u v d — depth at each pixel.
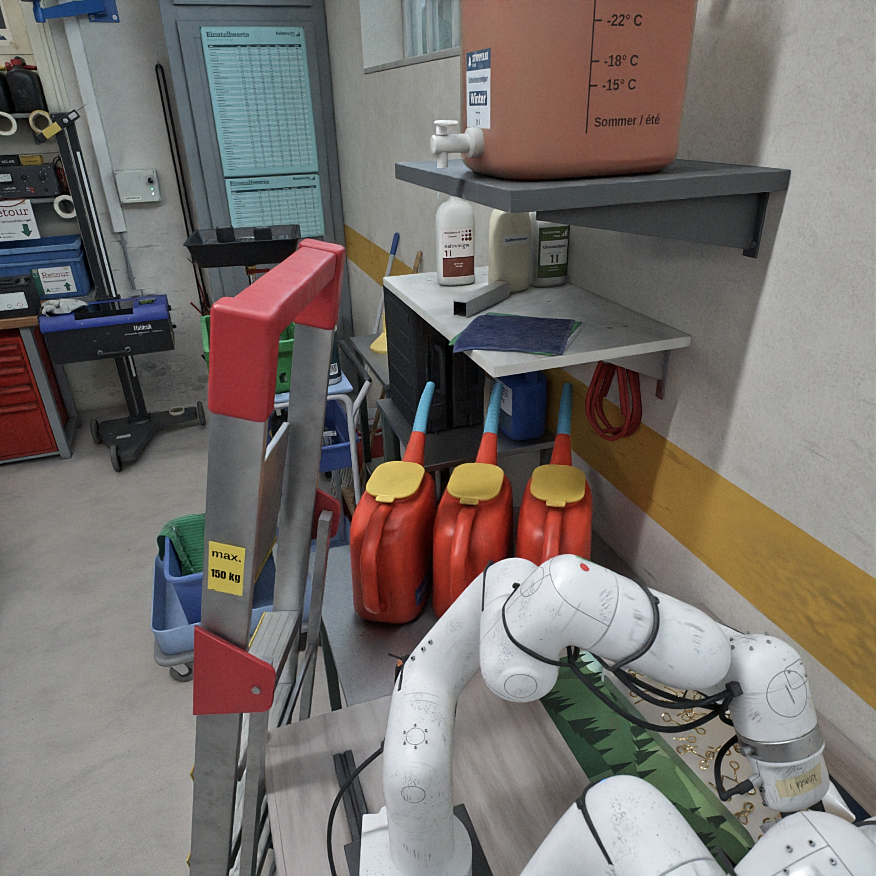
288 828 0.970
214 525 0.807
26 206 3.699
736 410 1.202
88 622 2.644
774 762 0.628
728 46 1.075
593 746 1.076
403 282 1.724
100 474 3.727
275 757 1.077
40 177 3.692
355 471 2.210
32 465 3.846
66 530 3.234
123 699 2.291
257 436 0.751
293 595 1.345
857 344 0.951
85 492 3.554
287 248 2.775
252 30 3.533
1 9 3.528
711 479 1.299
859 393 0.961
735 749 1.056
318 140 3.875
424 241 2.716
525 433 1.840
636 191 0.931
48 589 2.835
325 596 1.564
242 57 3.572
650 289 1.376
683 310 1.290
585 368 1.680
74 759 2.084
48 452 3.868
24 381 3.664
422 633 1.446
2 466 3.846
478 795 1.008
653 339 1.263
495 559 1.384
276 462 1.102
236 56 3.562
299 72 3.696
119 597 2.775
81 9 3.387
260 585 2.581
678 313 1.306
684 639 0.604
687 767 1.017
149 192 3.883
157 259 4.127
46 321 3.448
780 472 1.129
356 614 1.506
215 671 0.896
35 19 3.222
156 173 3.877
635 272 1.414
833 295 0.973
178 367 4.447
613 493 1.657
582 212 0.969
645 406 1.464
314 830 0.966
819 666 1.122
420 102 2.475
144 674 2.391
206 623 0.874
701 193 0.967
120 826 1.883
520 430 1.832
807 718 0.625
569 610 0.589
